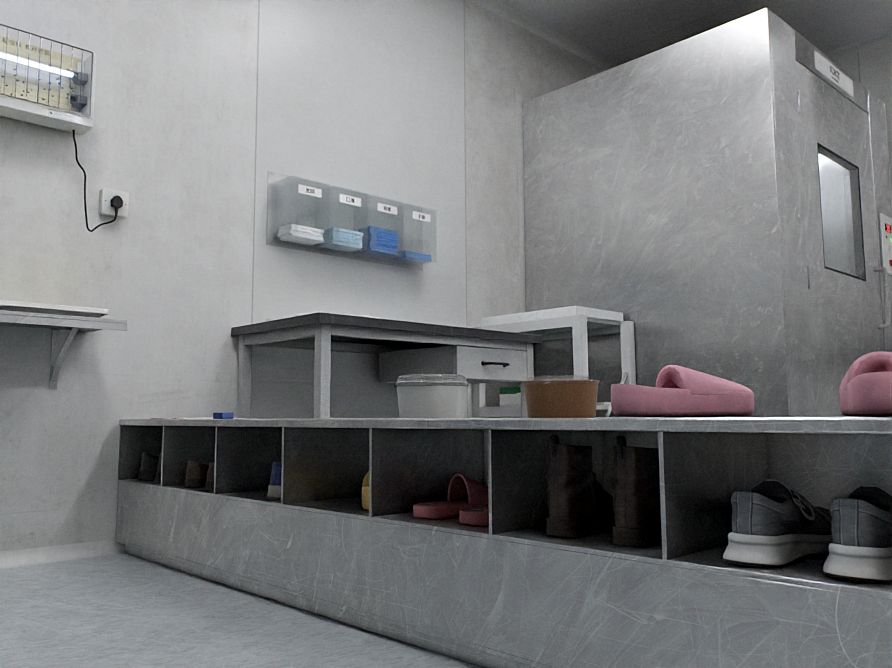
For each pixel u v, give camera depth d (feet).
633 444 5.157
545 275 13.533
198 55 9.833
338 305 11.012
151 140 9.313
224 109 10.023
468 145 13.158
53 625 5.597
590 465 4.510
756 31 11.021
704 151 11.479
